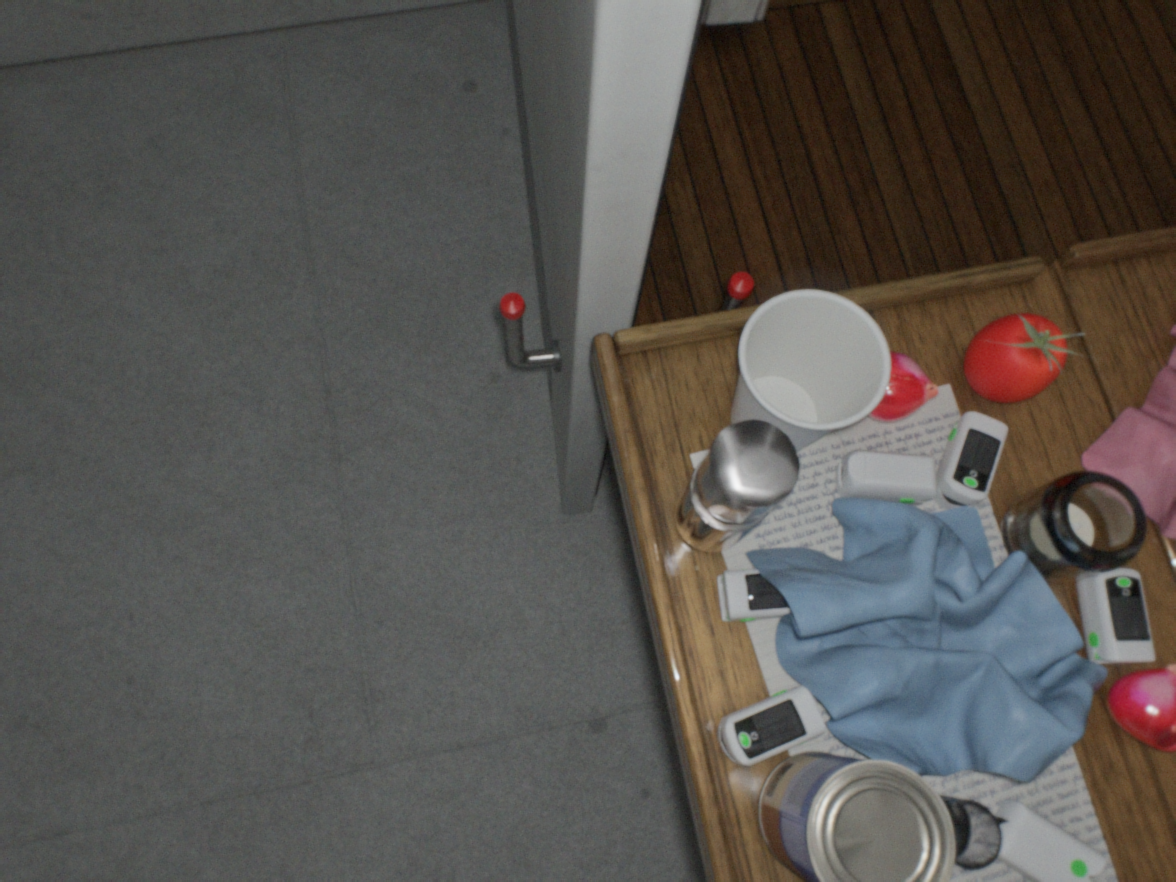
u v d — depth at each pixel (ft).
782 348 1.973
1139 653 1.845
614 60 1.337
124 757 4.085
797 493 2.037
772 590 1.854
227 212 4.891
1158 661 1.957
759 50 5.316
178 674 4.196
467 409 4.618
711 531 1.795
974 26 5.423
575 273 2.093
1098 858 1.741
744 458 1.571
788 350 1.980
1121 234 5.047
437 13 5.321
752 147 5.123
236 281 4.776
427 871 3.995
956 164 5.140
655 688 4.255
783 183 5.063
